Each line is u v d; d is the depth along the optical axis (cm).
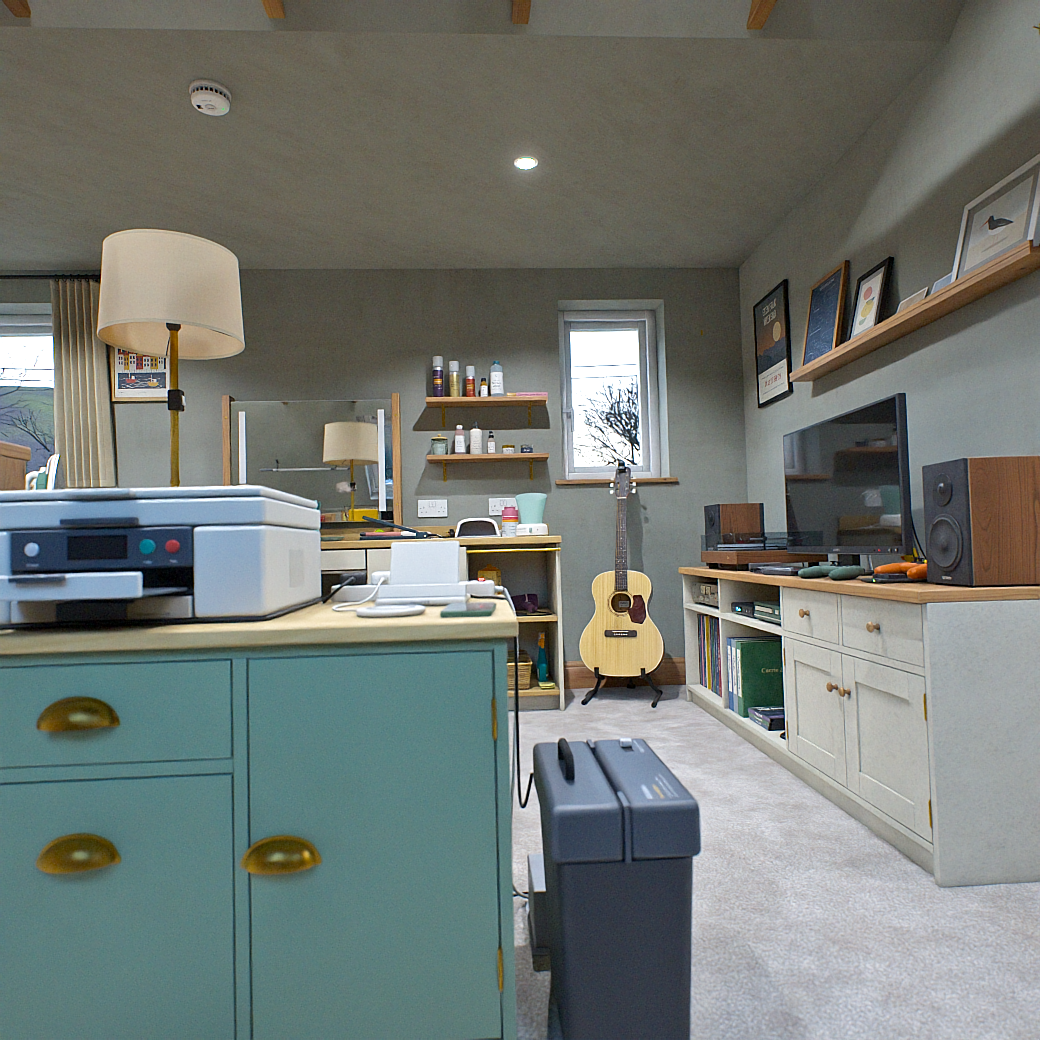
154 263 191.3
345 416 356.1
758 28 203.9
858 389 263.1
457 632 95.1
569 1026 95.4
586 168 274.5
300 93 225.2
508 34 201.7
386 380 364.7
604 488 369.0
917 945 126.8
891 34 207.2
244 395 360.3
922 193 223.1
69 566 98.8
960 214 206.1
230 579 100.0
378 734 95.9
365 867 95.1
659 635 328.8
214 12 194.1
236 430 352.7
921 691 152.1
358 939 94.7
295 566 116.8
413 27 199.2
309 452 354.3
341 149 257.1
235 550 100.2
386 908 95.1
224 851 94.2
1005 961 121.3
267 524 105.7
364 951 94.7
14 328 375.2
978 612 150.1
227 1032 93.3
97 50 203.7
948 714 148.9
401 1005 94.7
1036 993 112.7
